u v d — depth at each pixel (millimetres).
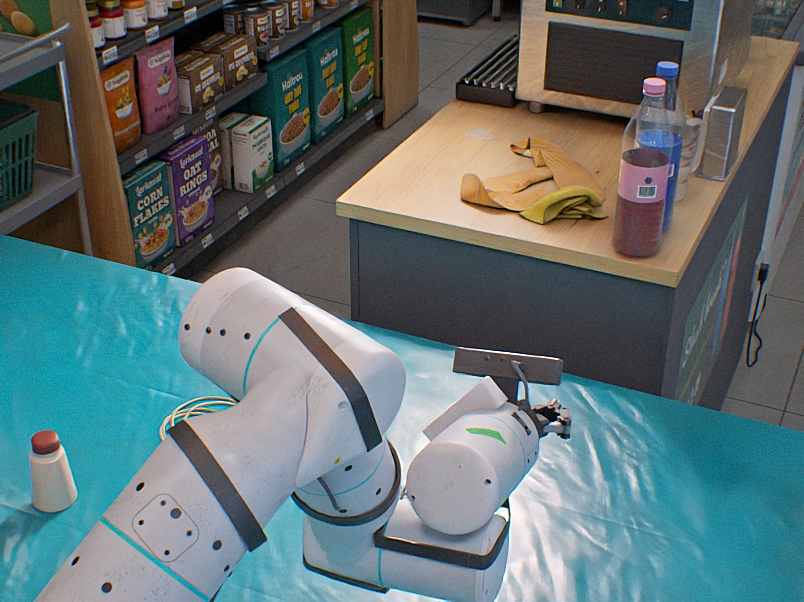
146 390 1933
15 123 2922
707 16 2251
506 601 1533
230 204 3861
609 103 2414
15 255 2322
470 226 2066
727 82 2485
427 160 2305
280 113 3980
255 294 983
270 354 945
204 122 3588
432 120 2480
